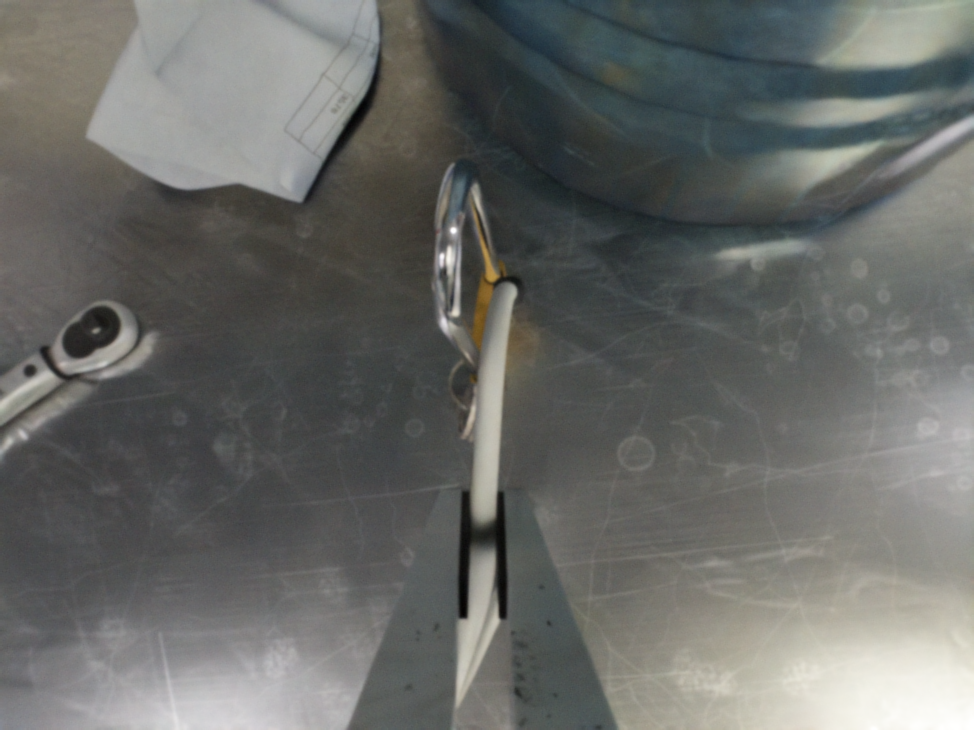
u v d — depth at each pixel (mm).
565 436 293
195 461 305
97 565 302
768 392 289
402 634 145
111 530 303
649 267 300
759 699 273
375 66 323
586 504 289
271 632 292
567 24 318
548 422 294
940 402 283
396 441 299
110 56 335
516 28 320
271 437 303
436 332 304
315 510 297
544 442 293
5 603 303
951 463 279
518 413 296
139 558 301
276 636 292
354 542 294
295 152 305
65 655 298
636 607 282
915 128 299
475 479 177
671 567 283
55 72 336
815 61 306
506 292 207
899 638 272
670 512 286
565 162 309
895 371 286
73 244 323
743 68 308
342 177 317
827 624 275
